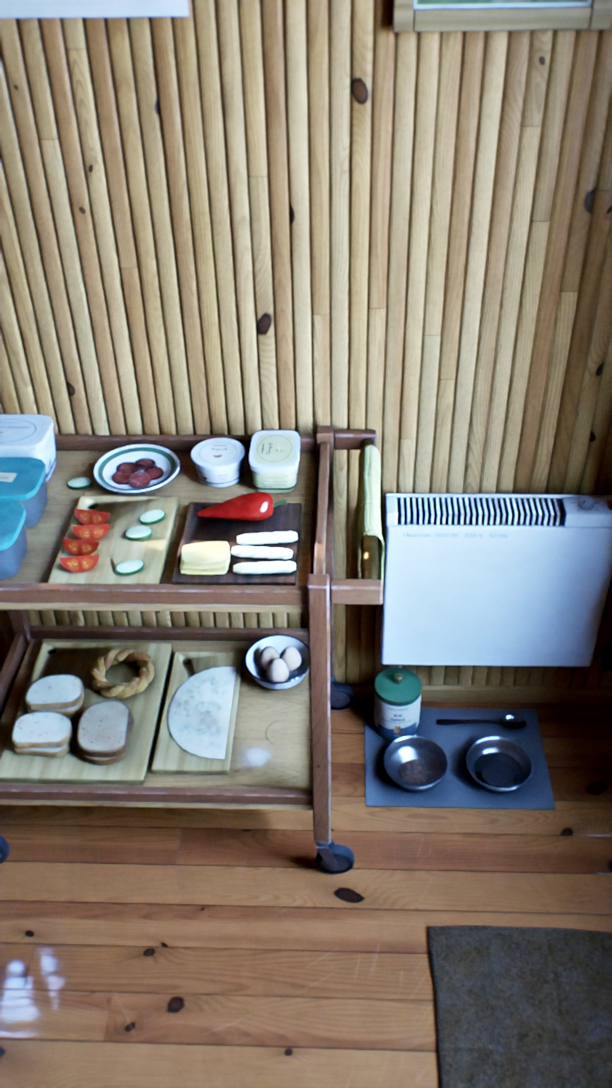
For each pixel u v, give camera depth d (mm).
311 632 1444
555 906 1791
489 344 1651
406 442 1781
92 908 1806
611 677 2146
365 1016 1637
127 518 1575
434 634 1953
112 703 1855
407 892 1820
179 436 1750
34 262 1589
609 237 1531
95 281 1606
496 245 1543
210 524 1558
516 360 1669
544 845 1895
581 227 1520
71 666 1987
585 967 1689
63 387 1736
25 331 1668
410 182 1492
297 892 1824
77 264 1590
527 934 1740
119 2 1333
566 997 1648
